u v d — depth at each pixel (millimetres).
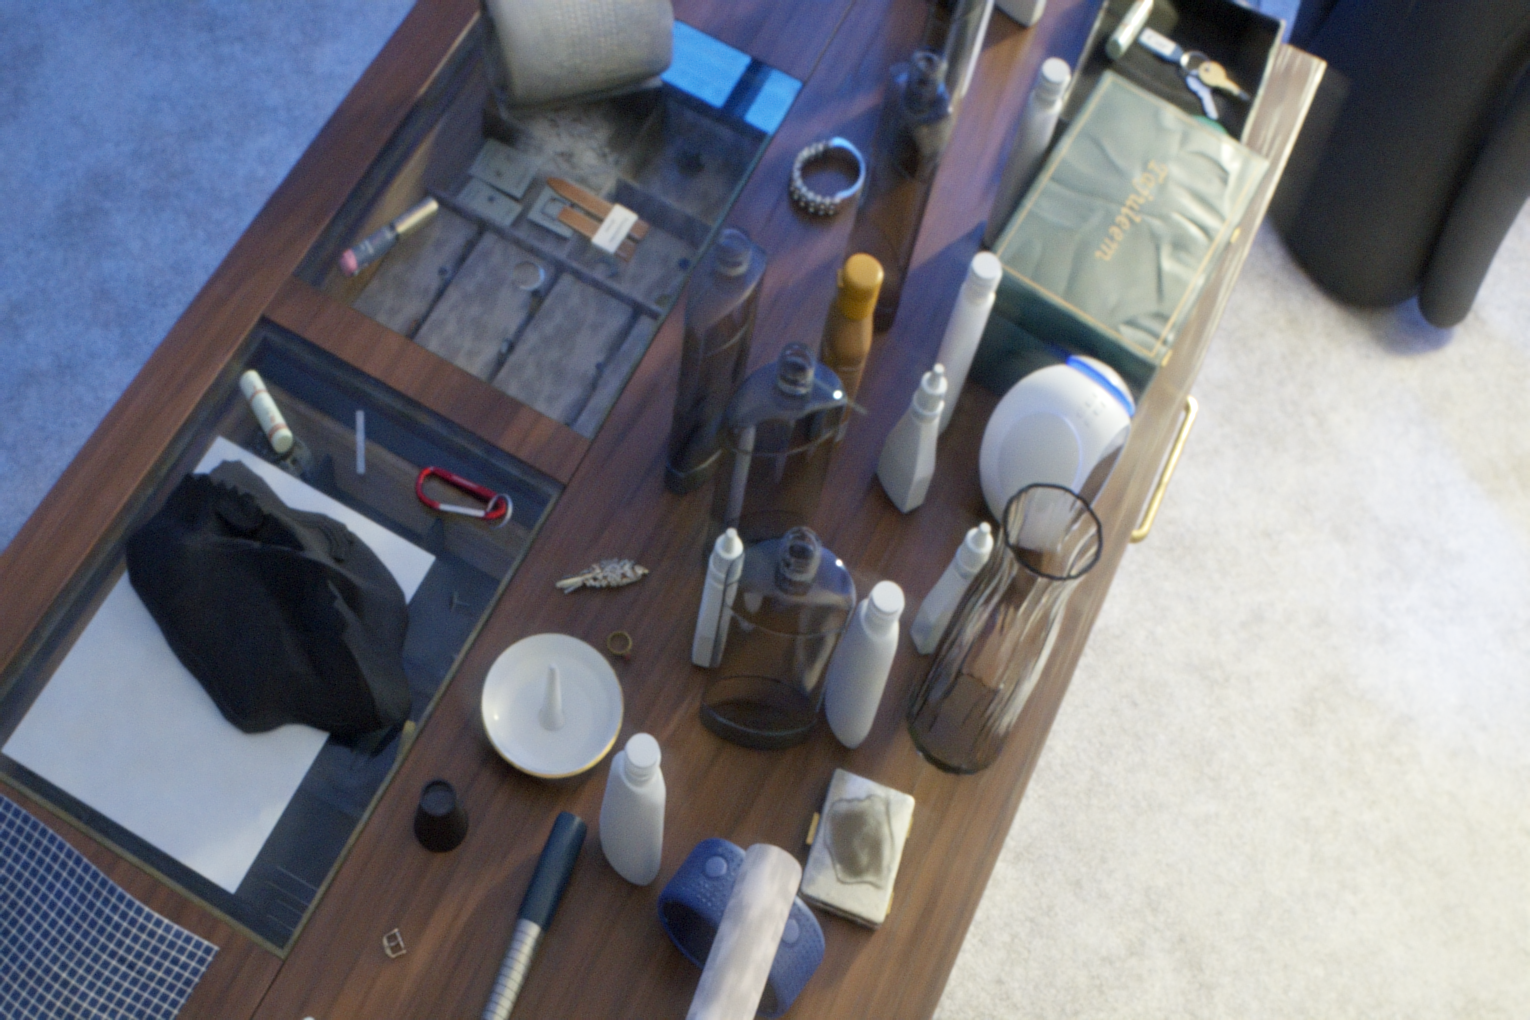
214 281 1152
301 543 997
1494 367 2383
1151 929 2006
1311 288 2421
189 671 1026
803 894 981
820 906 986
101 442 1094
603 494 1101
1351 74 2242
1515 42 2021
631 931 980
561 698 1033
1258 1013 1972
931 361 1160
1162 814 2069
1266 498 2269
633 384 1138
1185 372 1169
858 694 981
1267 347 2373
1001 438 1037
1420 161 2193
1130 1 1306
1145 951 1995
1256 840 2062
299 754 1013
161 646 1037
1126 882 2029
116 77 2450
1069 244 1082
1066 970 1979
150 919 965
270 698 997
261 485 1053
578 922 980
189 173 2386
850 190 1201
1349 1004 1983
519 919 958
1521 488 2300
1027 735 1047
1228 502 2262
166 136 2411
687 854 1002
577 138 1223
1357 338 2389
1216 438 2304
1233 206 1103
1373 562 2237
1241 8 1276
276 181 2389
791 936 902
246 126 2427
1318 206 2356
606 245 1179
